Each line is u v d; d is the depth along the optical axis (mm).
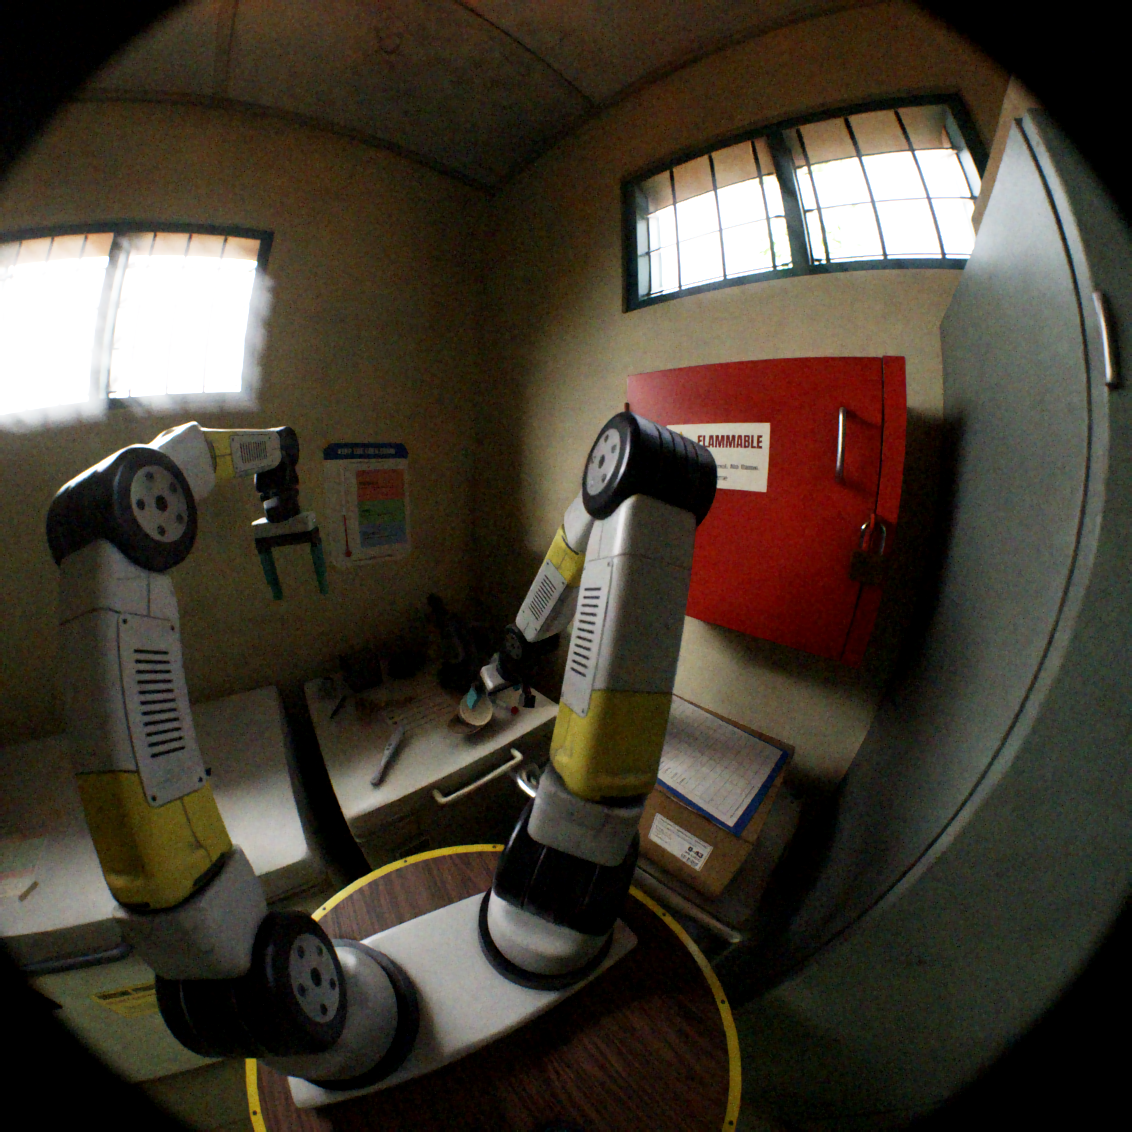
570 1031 174
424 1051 124
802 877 398
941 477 334
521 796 840
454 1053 128
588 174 682
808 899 310
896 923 125
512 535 1206
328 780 1066
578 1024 182
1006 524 155
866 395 296
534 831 236
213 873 110
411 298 960
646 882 359
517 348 1043
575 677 270
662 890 343
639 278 704
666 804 426
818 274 406
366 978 154
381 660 1186
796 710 583
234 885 118
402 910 308
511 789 801
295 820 432
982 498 203
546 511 1059
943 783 159
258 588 836
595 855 218
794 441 378
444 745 728
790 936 275
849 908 191
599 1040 163
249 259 629
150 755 110
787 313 475
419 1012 164
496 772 686
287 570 897
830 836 387
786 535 409
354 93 397
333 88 353
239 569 786
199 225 416
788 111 275
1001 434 158
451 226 955
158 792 104
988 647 159
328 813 906
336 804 1095
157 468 159
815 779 547
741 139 388
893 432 281
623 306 741
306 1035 67
